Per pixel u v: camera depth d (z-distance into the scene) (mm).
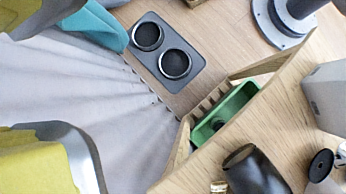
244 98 949
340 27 885
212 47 1006
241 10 975
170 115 929
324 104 174
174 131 788
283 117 222
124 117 462
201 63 1012
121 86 633
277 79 221
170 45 1024
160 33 972
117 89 592
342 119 143
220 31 996
